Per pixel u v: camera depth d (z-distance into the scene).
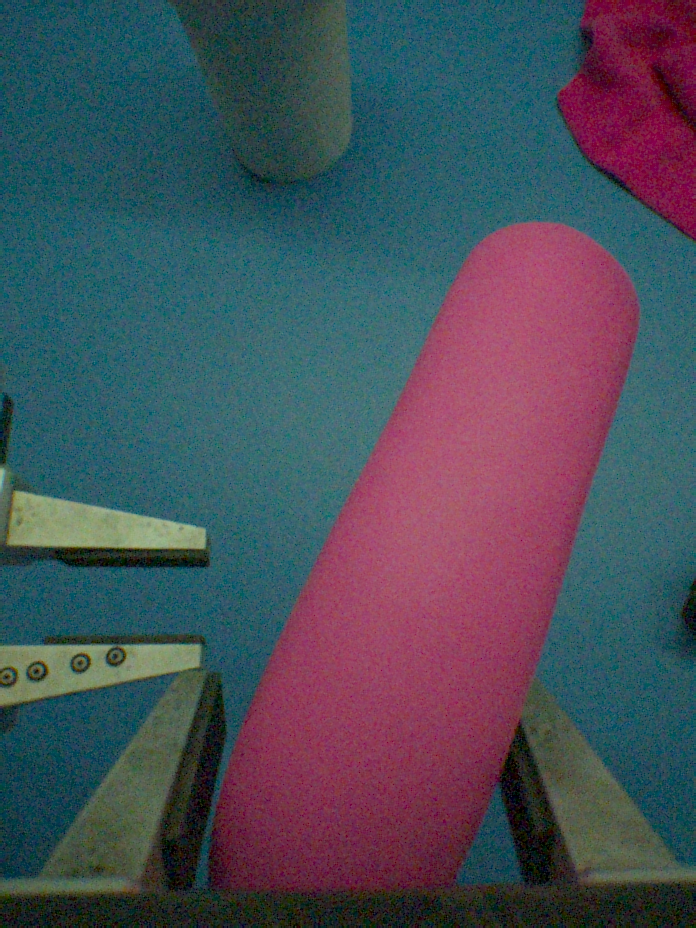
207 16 0.352
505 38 0.508
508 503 0.085
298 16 0.363
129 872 0.074
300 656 0.083
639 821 0.079
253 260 0.476
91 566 0.149
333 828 0.080
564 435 0.091
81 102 0.525
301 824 0.081
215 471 0.438
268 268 0.474
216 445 0.443
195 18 0.360
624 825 0.079
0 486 0.137
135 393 0.457
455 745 0.080
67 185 0.506
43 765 0.400
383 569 0.082
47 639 0.135
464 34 0.512
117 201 0.498
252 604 0.415
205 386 0.454
